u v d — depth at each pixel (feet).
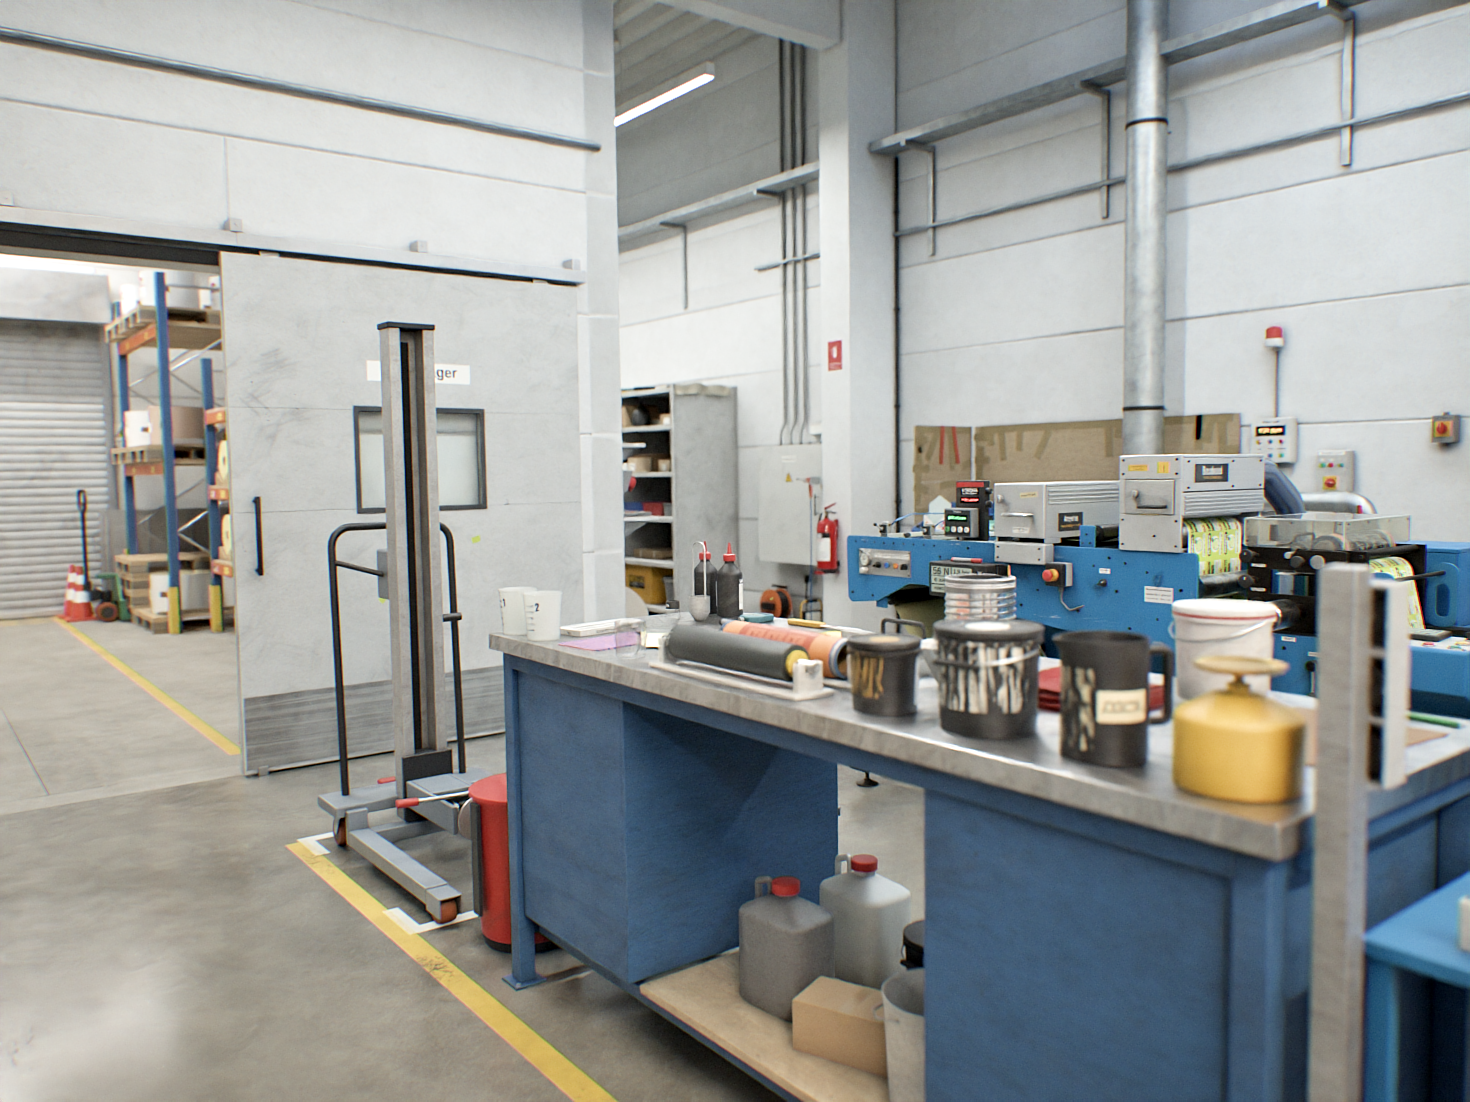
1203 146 20.458
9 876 12.019
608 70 19.141
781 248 29.800
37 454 34.777
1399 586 4.008
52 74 14.211
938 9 25.241
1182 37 19.701
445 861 12.288
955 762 5.211
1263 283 19.718
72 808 14.481
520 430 18.190
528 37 18.204
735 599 9.947
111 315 35.976
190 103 15.199
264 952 9.999
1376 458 18.390
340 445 16.423
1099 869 4.781
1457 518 17.494
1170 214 21.047
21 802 14.786
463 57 17.542
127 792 15.186
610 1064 8.020
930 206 25.616
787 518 29.388
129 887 11.643
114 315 36.028
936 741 5.320
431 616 12.792
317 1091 7.723
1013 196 23.881
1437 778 4.861
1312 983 4.122
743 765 8.526
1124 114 21.700
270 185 15.877
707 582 10.168
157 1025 8.690
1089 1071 4.878
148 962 9.827
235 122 15.557
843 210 25.782
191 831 13.464
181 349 37.276
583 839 8.383
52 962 9.855
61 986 9.385
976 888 5.335
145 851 12.764
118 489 36.328
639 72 33.019
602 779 8.109
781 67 29.463
